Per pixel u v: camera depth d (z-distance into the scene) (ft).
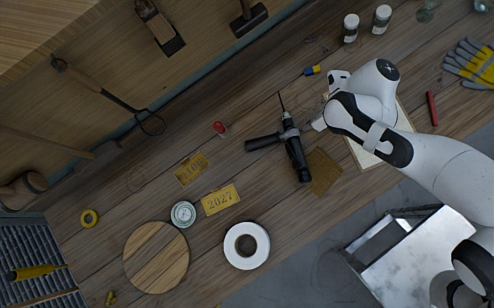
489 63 3.725
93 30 2.512
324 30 4.204
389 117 2.604
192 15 2.979
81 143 3.672
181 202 4.082
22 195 3.380
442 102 3.814
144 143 4.381
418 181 2.146
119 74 3.084
